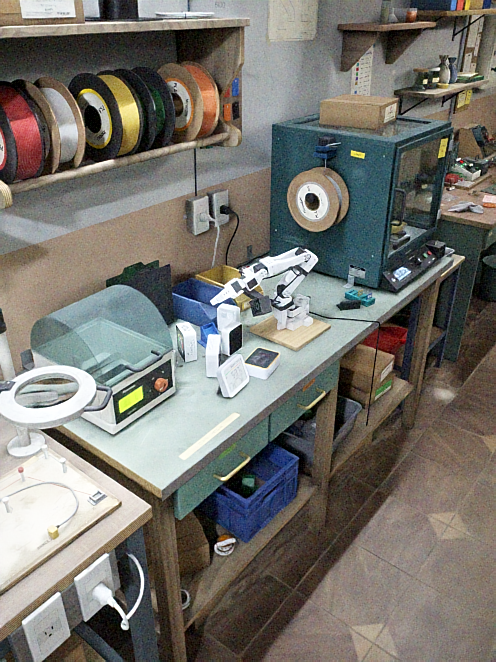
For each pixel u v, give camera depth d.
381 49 2.536
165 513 1.274
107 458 1.277
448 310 2.923
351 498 2.262
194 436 1.324
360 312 1.848
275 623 1.809
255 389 1.483
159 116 1.422
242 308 1.839
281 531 2.121
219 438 1.318
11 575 0.955
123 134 1.327
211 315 1.819
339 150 1.853
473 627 1.799
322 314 1.836
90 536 1.040
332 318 1.807
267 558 2.019
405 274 2.015
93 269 1.659
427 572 1.971
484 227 2.720
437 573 1.968
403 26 2.240
